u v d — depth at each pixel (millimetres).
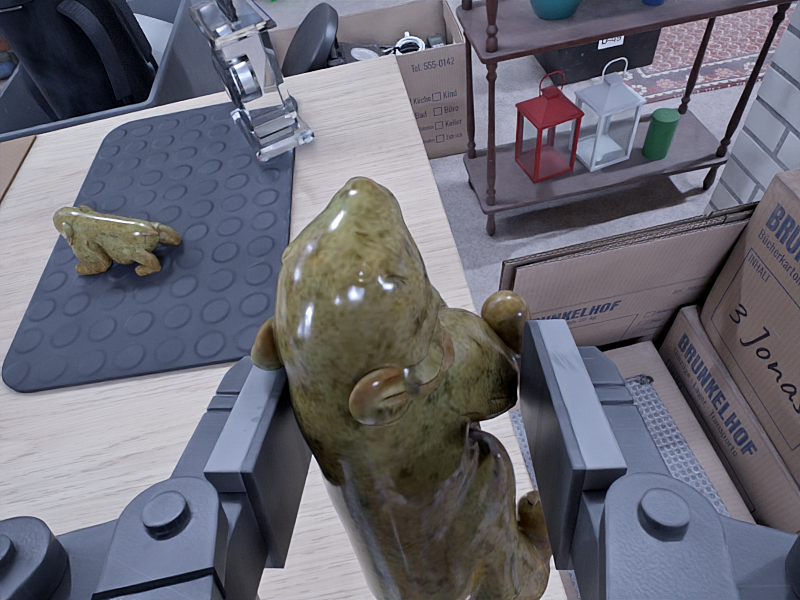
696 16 1019
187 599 50
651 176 1353
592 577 61
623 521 54
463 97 1543
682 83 1763
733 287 714
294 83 550
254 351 76
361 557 85
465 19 1134
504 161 1469
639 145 1430
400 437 75
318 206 422
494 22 988
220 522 59
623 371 902
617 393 79
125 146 515
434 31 1693
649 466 67
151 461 305
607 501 57
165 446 309
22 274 425
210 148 490
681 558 50
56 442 322
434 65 1450
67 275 409
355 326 67
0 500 303
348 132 480
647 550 51
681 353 875
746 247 669
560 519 70
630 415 75
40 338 372
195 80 1281
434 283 356
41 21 913
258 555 71
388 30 1671
